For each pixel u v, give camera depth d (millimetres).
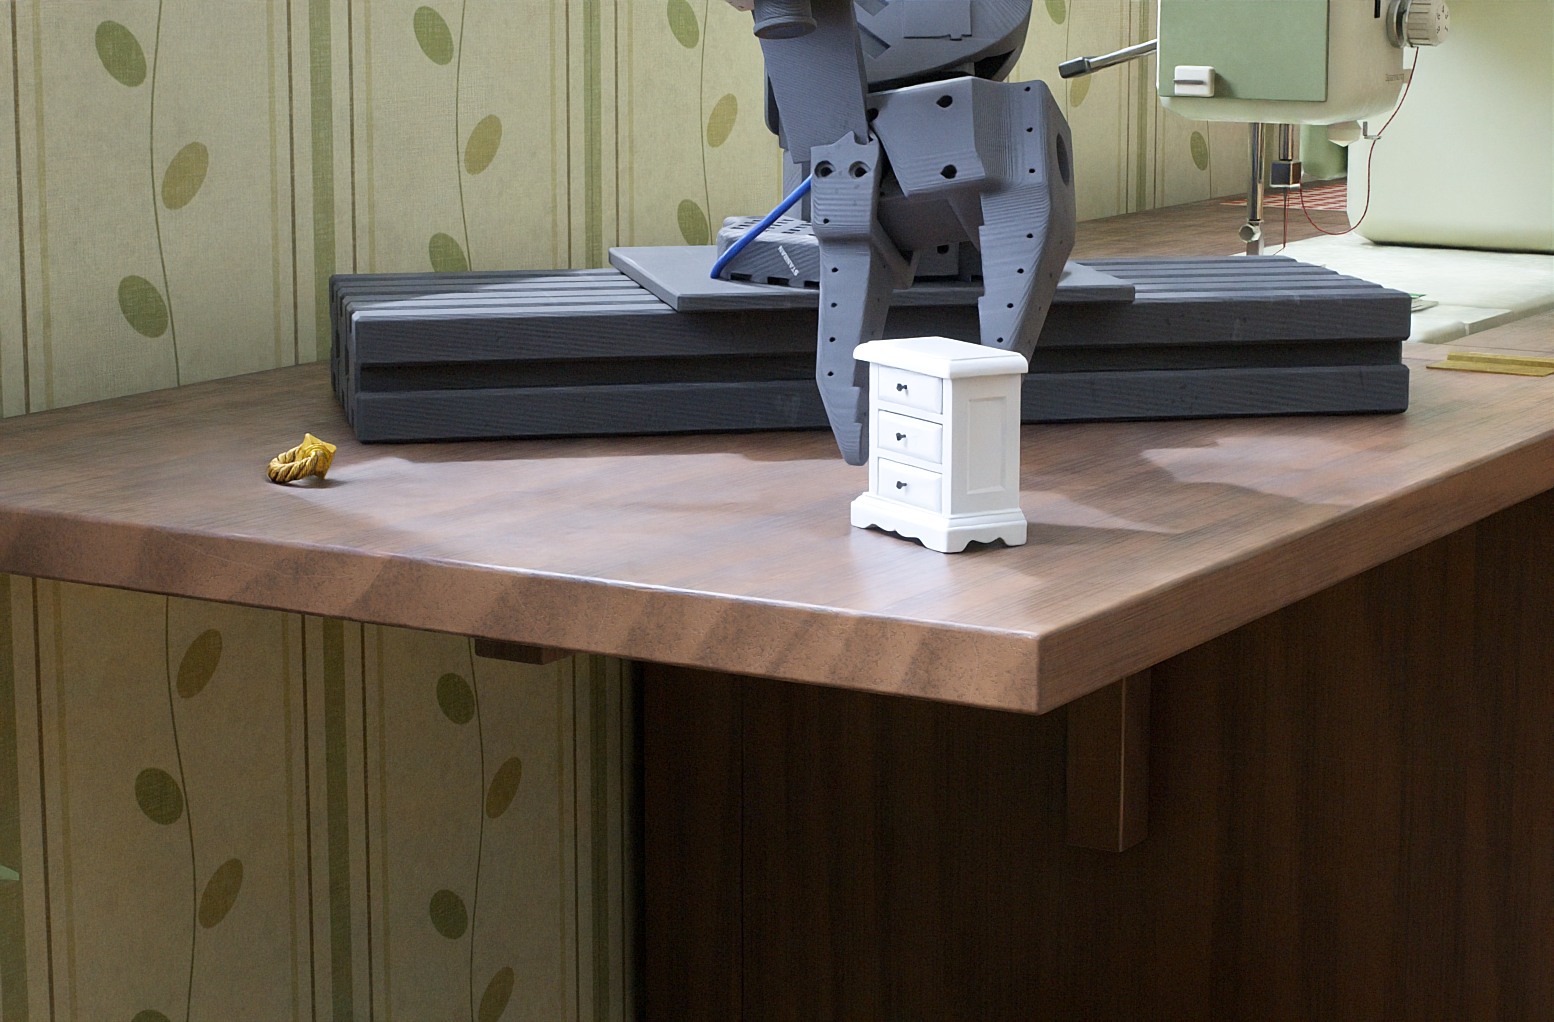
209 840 1235
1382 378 1108
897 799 1398
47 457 1024
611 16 1405
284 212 1237
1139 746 1324
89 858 1180
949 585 833
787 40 920
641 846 1486
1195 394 1096
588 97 1397
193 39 1185
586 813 1446
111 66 1151
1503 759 1257
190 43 1184
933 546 877
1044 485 975
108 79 1150
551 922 1431
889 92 924
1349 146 1626
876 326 929
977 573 847
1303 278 1146
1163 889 1340
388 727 1321
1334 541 927
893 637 798
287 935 1279
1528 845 1257
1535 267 1536
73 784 1169
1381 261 1559
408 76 1292
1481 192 1591
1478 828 1266
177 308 1192
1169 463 1014
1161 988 1347
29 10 1115
